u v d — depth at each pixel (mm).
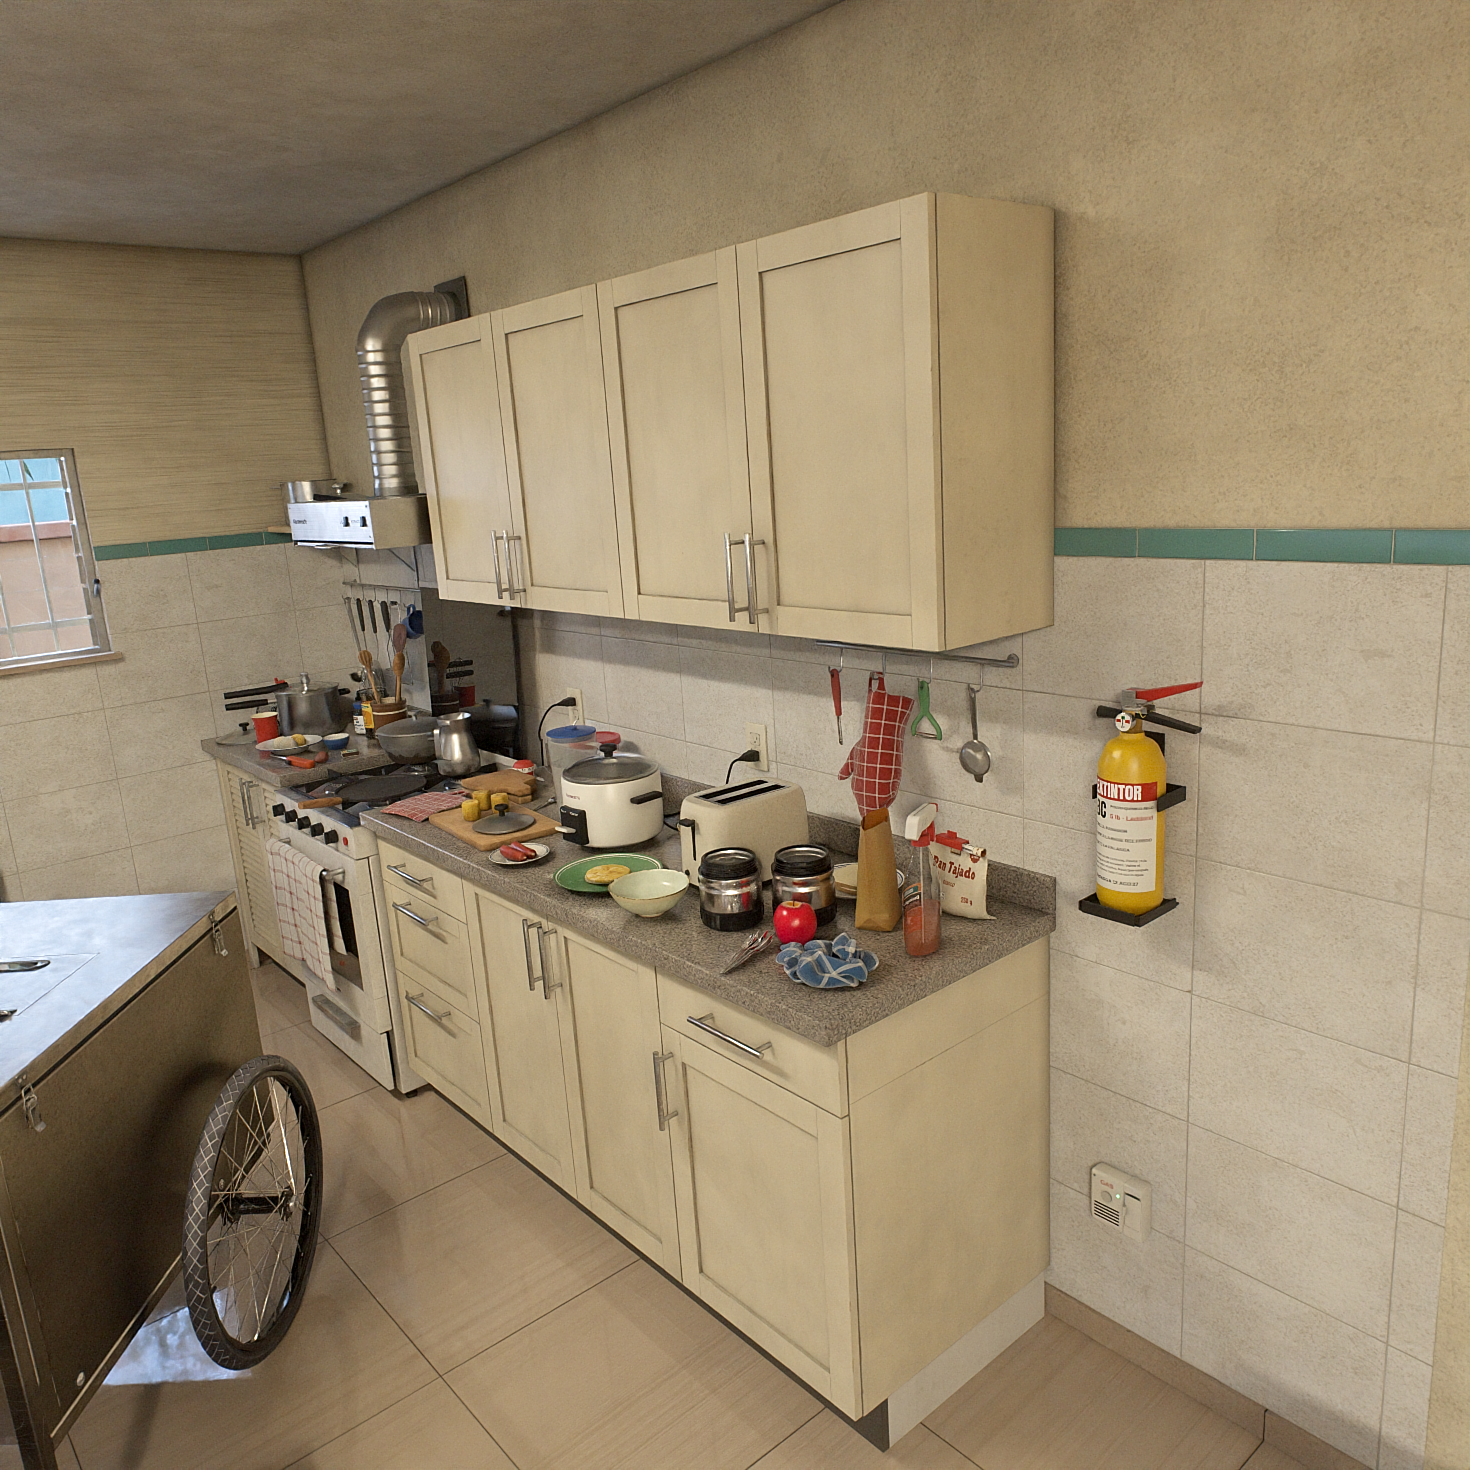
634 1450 2167
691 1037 2218
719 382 2189
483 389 2846
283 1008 4097
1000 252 1867
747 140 2451
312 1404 2325
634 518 2479
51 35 2111
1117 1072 2194
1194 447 1848
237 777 4163
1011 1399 2227
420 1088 3501
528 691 3609
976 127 2031
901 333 1841
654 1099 2369
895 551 1941
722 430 2210
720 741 2921
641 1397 2289
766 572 2183
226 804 4312
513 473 2802
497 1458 2169
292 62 2323
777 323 2044
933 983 2006
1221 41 1696
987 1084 2181
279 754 3936
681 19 2230
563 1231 2802
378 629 4381
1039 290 1944
